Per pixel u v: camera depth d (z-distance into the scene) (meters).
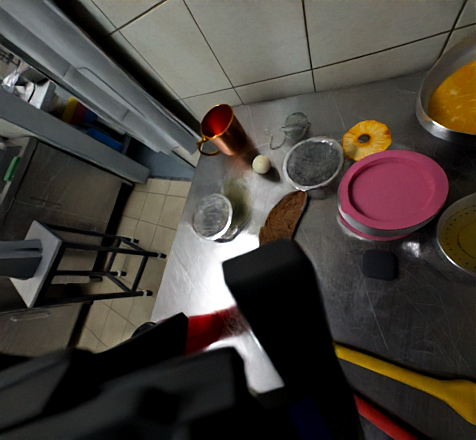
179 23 0.412
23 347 1.706
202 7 0.374
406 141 0.344
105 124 2.149
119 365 0.095
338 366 0.066
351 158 0.375
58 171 1.671
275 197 0.437
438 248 0.263
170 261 0.542
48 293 1.997
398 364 0.286
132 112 0.731
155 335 0.124
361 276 0.329
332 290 0.344
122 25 0.454
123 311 1.860
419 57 0.364
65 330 1.925
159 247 1.825
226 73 0.496
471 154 0.302
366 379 0.298
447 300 0.278
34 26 0.461
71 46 0.488
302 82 0.464
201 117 0.706
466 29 0.319
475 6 0.295
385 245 0.323
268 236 0.409
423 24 0.323
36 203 1.595
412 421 0.270
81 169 1.799
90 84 0.624
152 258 1.836
